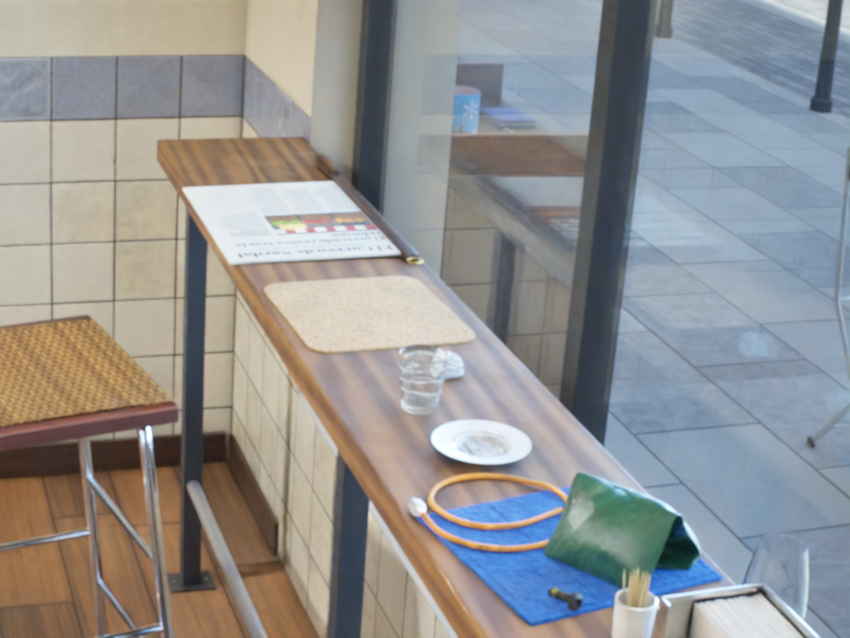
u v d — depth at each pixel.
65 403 2.482
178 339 3.903
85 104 3.616
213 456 4.036
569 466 1.900
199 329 3.259
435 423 1.986
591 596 1.611
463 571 1.648
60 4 3.513
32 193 3.649
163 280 3.834
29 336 2.723
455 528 1.726
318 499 3.265
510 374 2.151
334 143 3.211
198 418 3.331
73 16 3.533
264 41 3.515
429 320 2.308
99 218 3.725
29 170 3.627
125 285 3.807
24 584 3.415
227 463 4.050
